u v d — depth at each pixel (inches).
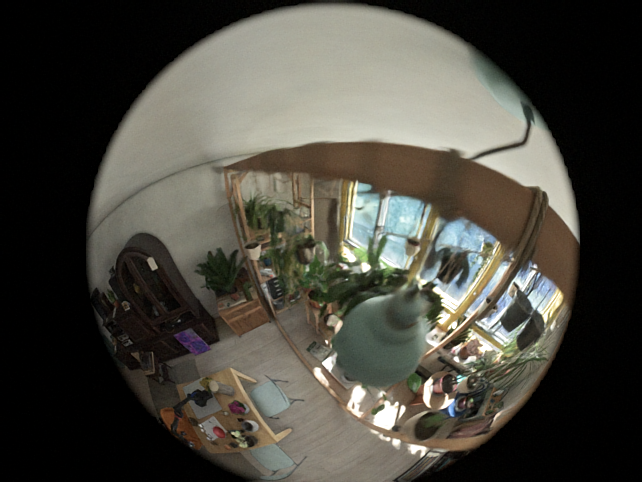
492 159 9.32
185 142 9.47
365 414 42.00
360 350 7.94
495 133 3.90
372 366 7.19
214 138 13.67
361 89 5.83
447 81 2.24
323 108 10.08
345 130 20.20
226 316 63.16
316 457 18.80
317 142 5.86
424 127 10.61
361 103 8.29
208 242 63.99
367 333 8.31
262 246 63.31
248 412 24.75
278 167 9.70
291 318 93.52
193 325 53.46
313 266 63.33
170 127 3.99
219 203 60.46
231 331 77.25
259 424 21.66
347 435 32.22
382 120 12.11
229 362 59.08
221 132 12.07
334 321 71.48
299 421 38.48
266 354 69.65
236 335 75.79
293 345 75.87
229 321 65.37
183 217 48.91
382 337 7.58
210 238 64.08
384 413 41.91
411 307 6.91
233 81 3.08
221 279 53.30
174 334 43.22
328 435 32.31
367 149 4.28
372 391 54.33
